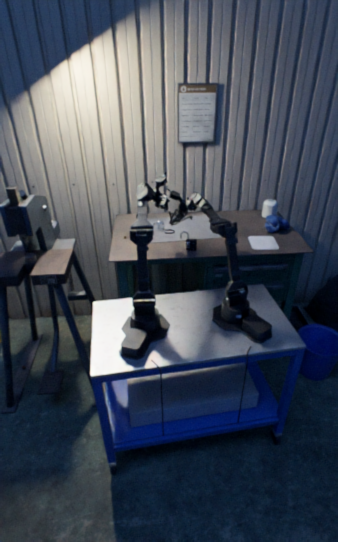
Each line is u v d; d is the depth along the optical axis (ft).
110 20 5.687
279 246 6.186
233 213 7.496
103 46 5.875
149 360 4.498
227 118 6.720
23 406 6.616
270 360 7.600
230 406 5.614
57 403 6.671
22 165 6.863
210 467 5.625
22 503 5.181
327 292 8.628
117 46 5.930
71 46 5.831
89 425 6.271
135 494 5.282
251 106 6.586
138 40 5.917
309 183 7.530
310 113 6.763
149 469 5.600
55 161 6.820
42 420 6.360
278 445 5.940
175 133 6.737
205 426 5.454
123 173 7.063
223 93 6.423
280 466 5.636
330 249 8.575
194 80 6.266
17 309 8.669
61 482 5.434
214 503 5.172
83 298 7.391
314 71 6.408
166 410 5.369
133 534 4.840
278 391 6.896
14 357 7.696
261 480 5.451
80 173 6.989
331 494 5.275
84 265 8.155
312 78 6.416
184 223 7.026
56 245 6.379
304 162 7.267
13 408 6.534
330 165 7.353
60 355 7.743
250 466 5.637
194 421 5.530
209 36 5.973
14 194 5.017
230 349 4.663
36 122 6.458
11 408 6.534
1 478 5.488
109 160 6.900
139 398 5.509
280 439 5.847
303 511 5.079
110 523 4.955
